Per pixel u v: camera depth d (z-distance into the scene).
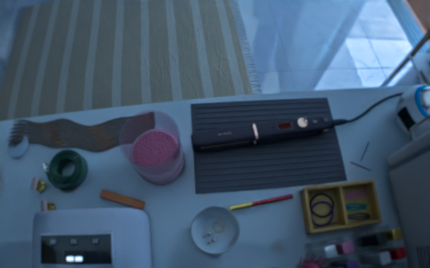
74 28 1.693
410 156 0.460
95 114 0.597
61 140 0.572
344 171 0.541
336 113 0.595
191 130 0.581
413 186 0.447
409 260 0.450
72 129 0.582
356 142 0.568
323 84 1.516
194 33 1.650
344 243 0.416
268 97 0.610
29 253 0.481
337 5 1.775
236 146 0.552
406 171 0.466
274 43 1.627
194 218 0.494
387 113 0.595
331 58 1.588
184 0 1.767
